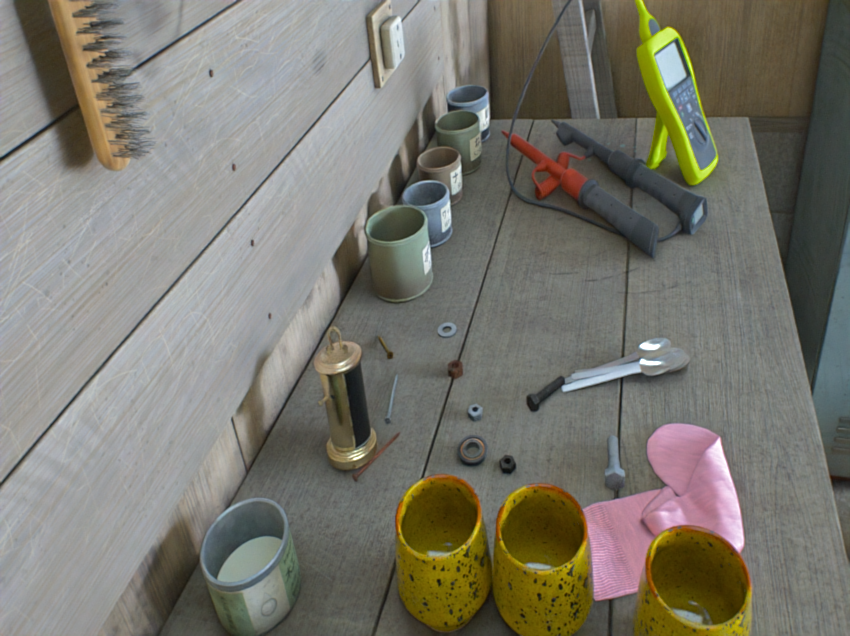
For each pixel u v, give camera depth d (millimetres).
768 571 585
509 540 587
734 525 608
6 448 436
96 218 500
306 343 876
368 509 688
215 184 639
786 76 1673
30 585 459
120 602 572
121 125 471
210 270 637
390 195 1154
